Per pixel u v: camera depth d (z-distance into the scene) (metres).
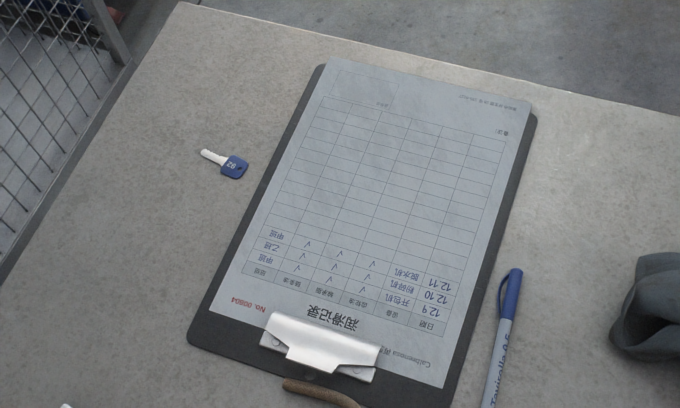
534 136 0.705
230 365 0.622
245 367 0.620
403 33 1.885
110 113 0.760
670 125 0.698
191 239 0.682
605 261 0.639
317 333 0.614
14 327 0.655
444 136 0.709
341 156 0.708
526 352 0.607
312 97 0.744
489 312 0.625
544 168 0.687
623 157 0.686
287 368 0.614
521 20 1.873
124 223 0.696
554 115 0.714
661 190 0.667
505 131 0.706
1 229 1.481
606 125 0.704
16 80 1.665
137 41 1.946
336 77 0.753
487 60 1.822
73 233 0.696
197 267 0.668
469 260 0.645
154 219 0.696
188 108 0.755
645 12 1.853
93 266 0.677
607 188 0.672
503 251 0.651
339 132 0.721
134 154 0.733
